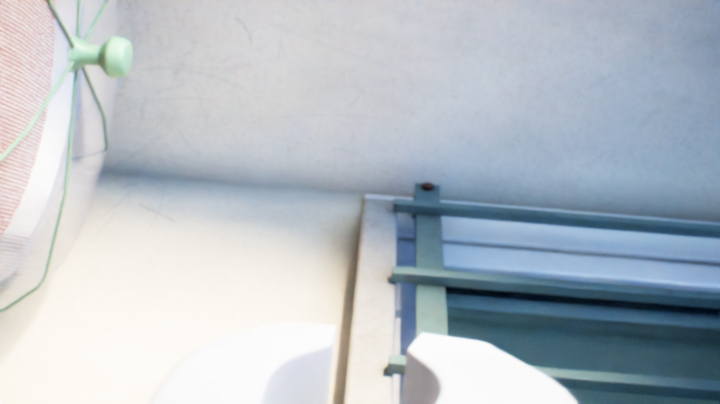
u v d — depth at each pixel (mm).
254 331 209
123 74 747
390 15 1040
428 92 1081
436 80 1074
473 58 1059
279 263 995
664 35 1038
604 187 1129
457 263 1021
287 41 1059
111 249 996
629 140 1099
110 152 1134
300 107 1096
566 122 1092
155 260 983
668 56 1049
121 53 737
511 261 1032
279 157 1128
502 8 1031
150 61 1077
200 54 1070
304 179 1141
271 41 1060
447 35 1048
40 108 686
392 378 783
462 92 1079
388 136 1109
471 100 1084
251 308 920
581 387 779
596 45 1046
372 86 1080
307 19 1046
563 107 1083
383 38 1053
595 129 1094
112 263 973
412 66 1067
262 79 1082
